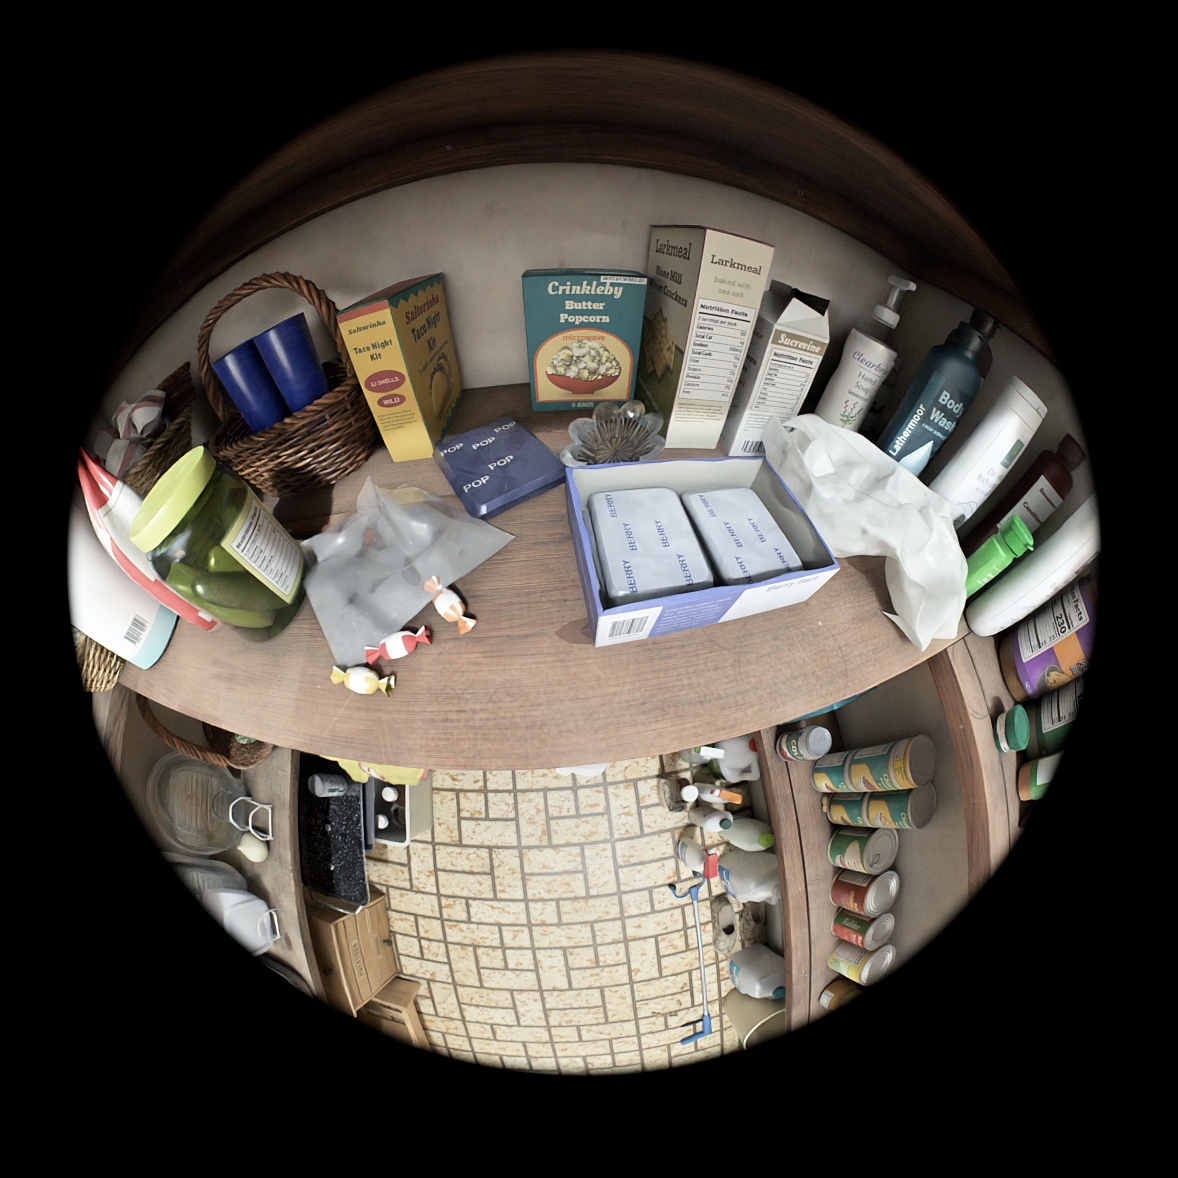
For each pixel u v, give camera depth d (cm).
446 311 30.5
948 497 21.3
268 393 23.4
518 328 35.8
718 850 76.8
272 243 15.6
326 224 17.3
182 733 33.8
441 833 79.0
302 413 20.8
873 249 21.4
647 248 27.8
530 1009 38.5
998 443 13.9
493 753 16.8
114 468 9.4
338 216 17.1
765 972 35.4
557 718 18.2
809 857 38.7
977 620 18.9
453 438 31.5
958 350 14.2
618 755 16.9
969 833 9.7
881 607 22.4
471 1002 37.8
